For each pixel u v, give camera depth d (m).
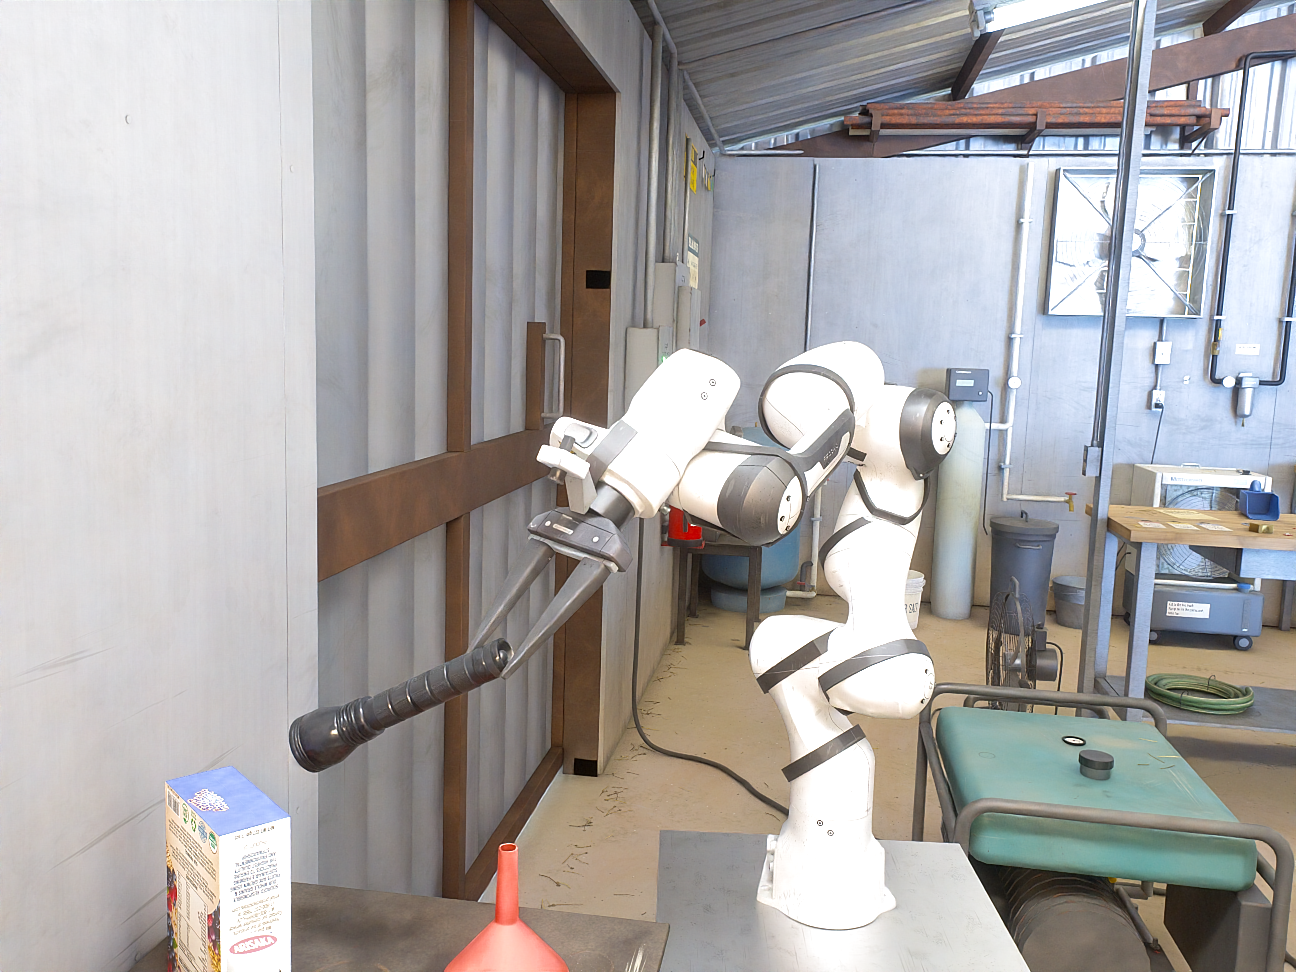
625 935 1.123
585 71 2.976
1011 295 5.779
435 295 2.251
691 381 1.063
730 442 1.113
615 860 2.946
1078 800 2.053
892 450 1.392
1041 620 5.434
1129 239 3.620
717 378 1.074
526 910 1.165
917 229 5.812
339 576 1.862
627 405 3.524
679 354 1.091
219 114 1.120
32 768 0.900
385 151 1.964
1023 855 1.990
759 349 6.019
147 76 1.002
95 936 0.994
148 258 1.015
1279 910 1.892
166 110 1.032
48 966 0.935
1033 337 5.788
